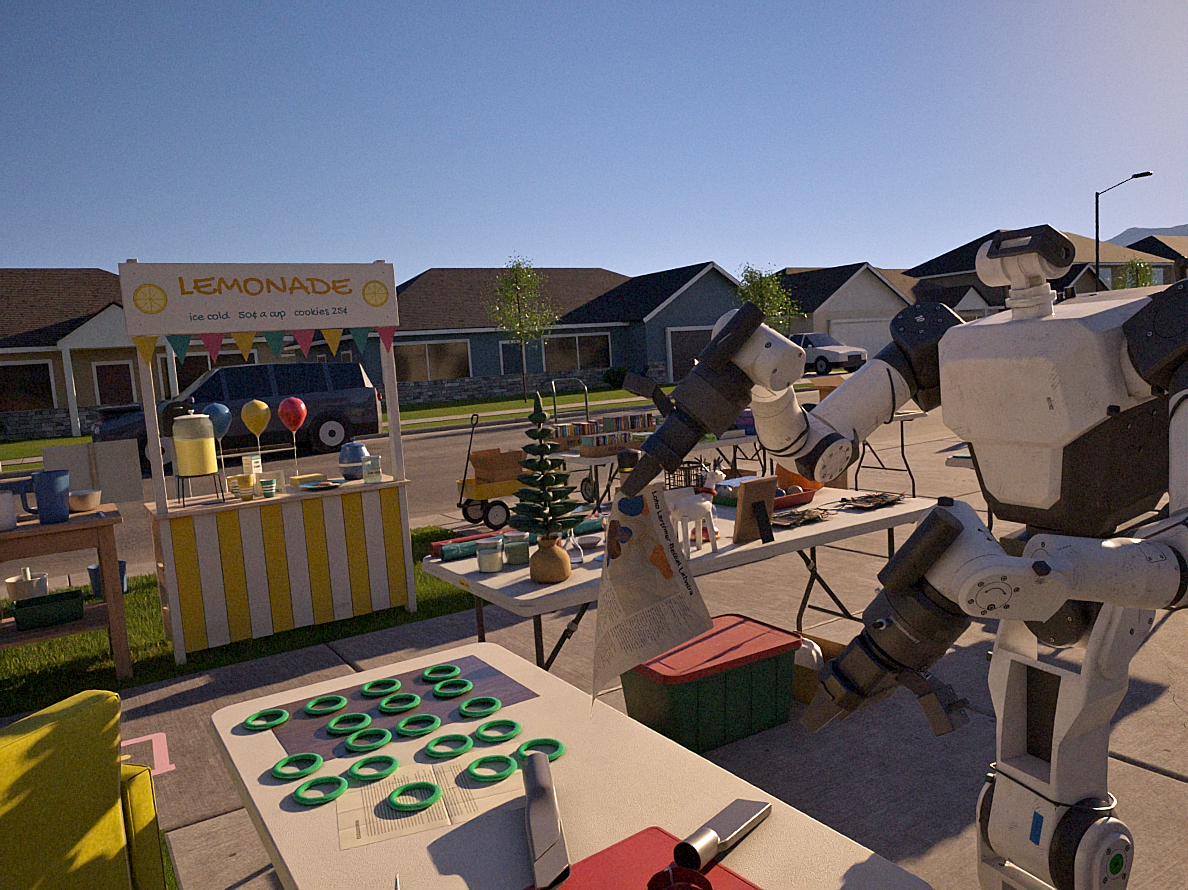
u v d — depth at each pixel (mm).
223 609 4341
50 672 4196
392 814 1230
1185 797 2472
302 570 4542
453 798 1264
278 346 4400
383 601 4791
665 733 2930
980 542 849
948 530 838
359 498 4686
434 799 1251
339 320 4556
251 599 4411
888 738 2960
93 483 5800
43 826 1598
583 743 1417
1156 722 2945
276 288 4376
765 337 1099
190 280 4161
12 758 1518
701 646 3091
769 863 1054
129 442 5917
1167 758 2698
